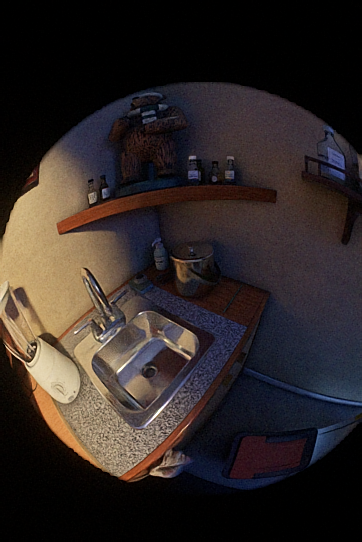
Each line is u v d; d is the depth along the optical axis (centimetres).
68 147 21.0
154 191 38.1
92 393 31.9
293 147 28.2
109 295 65.8
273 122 24.8
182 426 28.2
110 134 26.7
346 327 47.9
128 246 68.4
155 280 73.2
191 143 44.3
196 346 51.1
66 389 25.7
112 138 29.1
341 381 60.3
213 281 65.0
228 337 49.2
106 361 47.4
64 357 32.1
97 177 40.6
